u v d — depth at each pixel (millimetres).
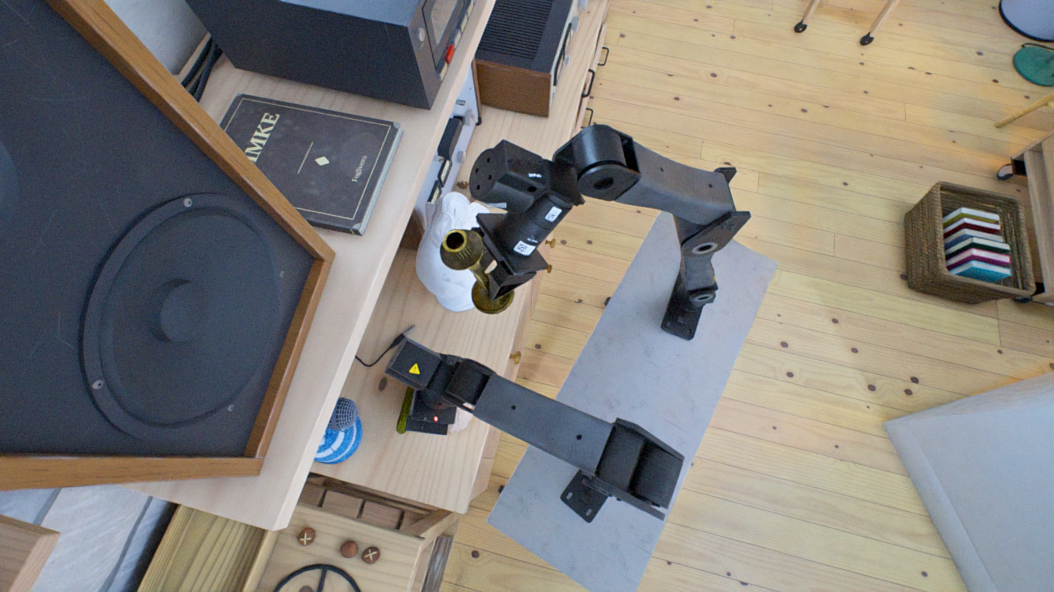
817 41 2318
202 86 555
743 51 2286
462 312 984
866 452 1621
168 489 408
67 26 215
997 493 1306
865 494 1572
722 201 577
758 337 1764
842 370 1723
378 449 884
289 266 425
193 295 331
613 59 2254
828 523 1539
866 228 1940
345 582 771
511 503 874
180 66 618
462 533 1512
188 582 762
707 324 1006
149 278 292
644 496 504
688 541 1513
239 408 385
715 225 607
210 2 474
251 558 776
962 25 2373
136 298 283
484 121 1165
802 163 2053
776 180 2019
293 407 434
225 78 574
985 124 2147
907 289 1844
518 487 884
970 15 2400
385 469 871
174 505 805
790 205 1975
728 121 2130
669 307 1008
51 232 222
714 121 2129
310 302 451
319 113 539
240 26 495
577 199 534
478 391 579
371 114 557
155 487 408
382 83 523
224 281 364
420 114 559
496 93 1127
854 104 2177
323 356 452
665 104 2160
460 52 595
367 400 916
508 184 487
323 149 522
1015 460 1237
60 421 240
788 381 1706
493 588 1458
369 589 768
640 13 2368
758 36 2324
